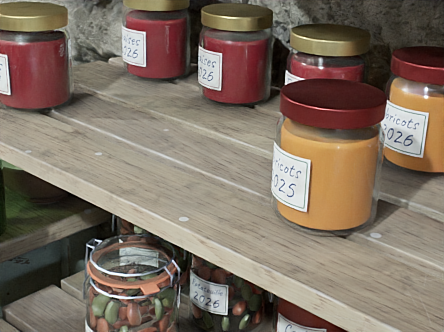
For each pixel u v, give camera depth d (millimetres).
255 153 731
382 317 471
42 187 1078
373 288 502
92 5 1171
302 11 880
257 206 608
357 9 834
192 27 1028
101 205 632
